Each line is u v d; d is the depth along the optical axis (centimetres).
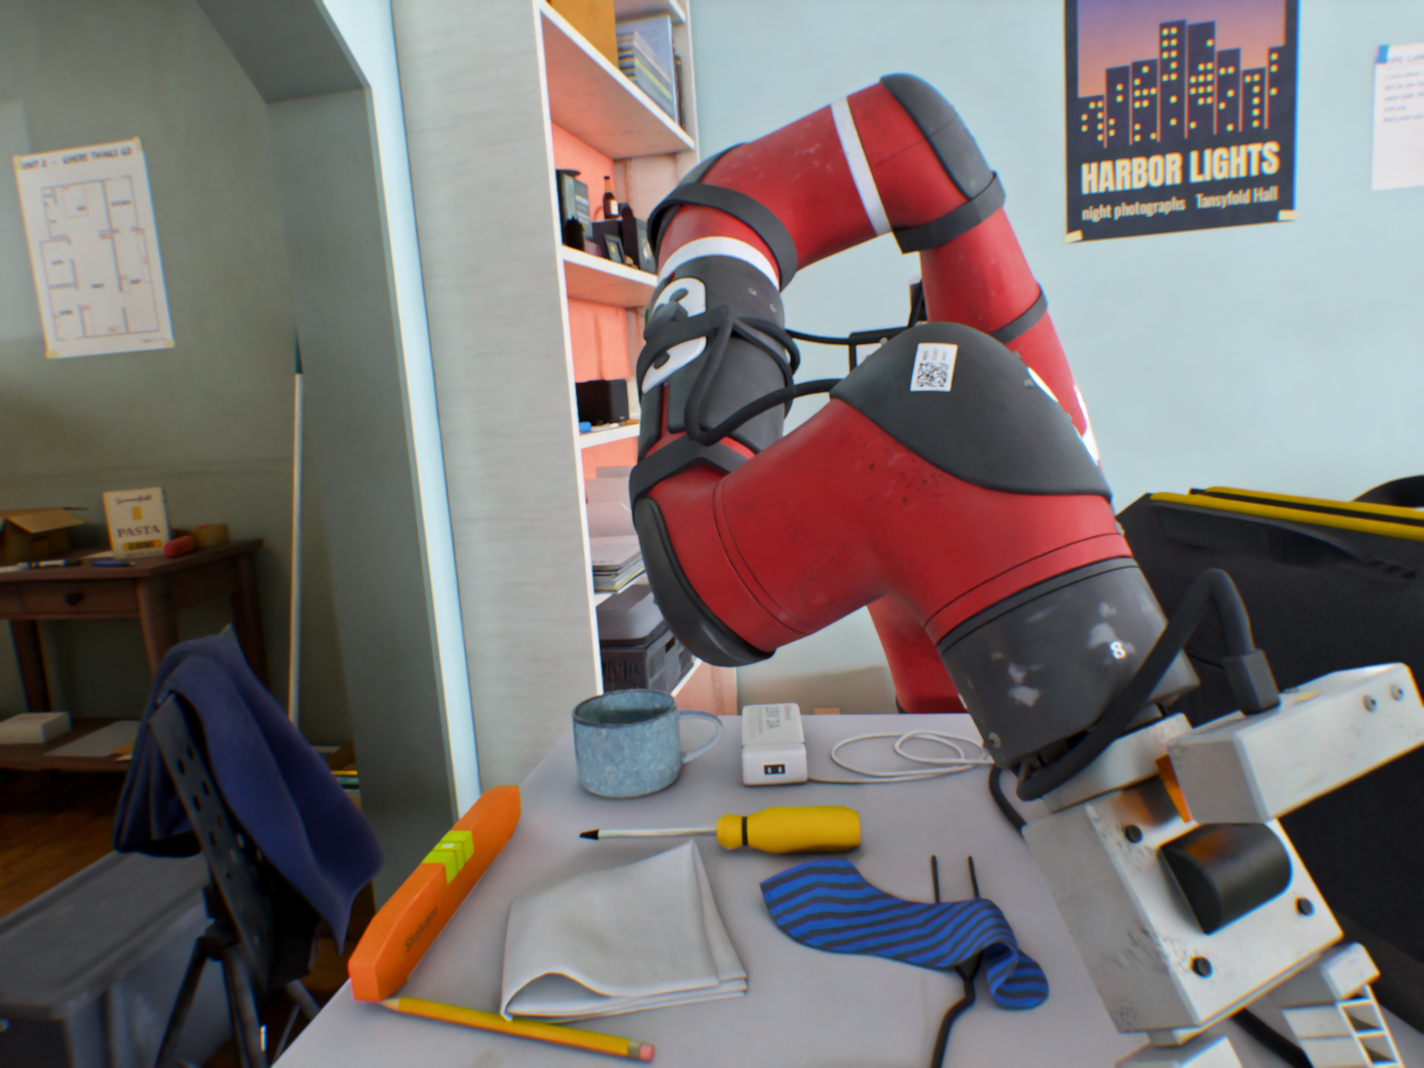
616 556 157.4
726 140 230.4
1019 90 214.8
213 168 261.2
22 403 287.7
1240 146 207.1
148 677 294.4
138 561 246.6
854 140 68.3
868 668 244.4
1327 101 202.4
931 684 105.0
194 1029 159.4
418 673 148.8
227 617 284.4
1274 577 56.2
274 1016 173.8
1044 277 220.0
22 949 148.6
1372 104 200.7
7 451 291.8
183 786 108.6
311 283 141.7
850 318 231.0
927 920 57.3
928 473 36.9
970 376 37.3
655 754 77.9
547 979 53.5
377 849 140.4
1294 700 29.2
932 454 36.6
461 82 139.5
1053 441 36.3
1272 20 202.0
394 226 139.0
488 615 152.9
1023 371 38.3
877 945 55.4
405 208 142.1
